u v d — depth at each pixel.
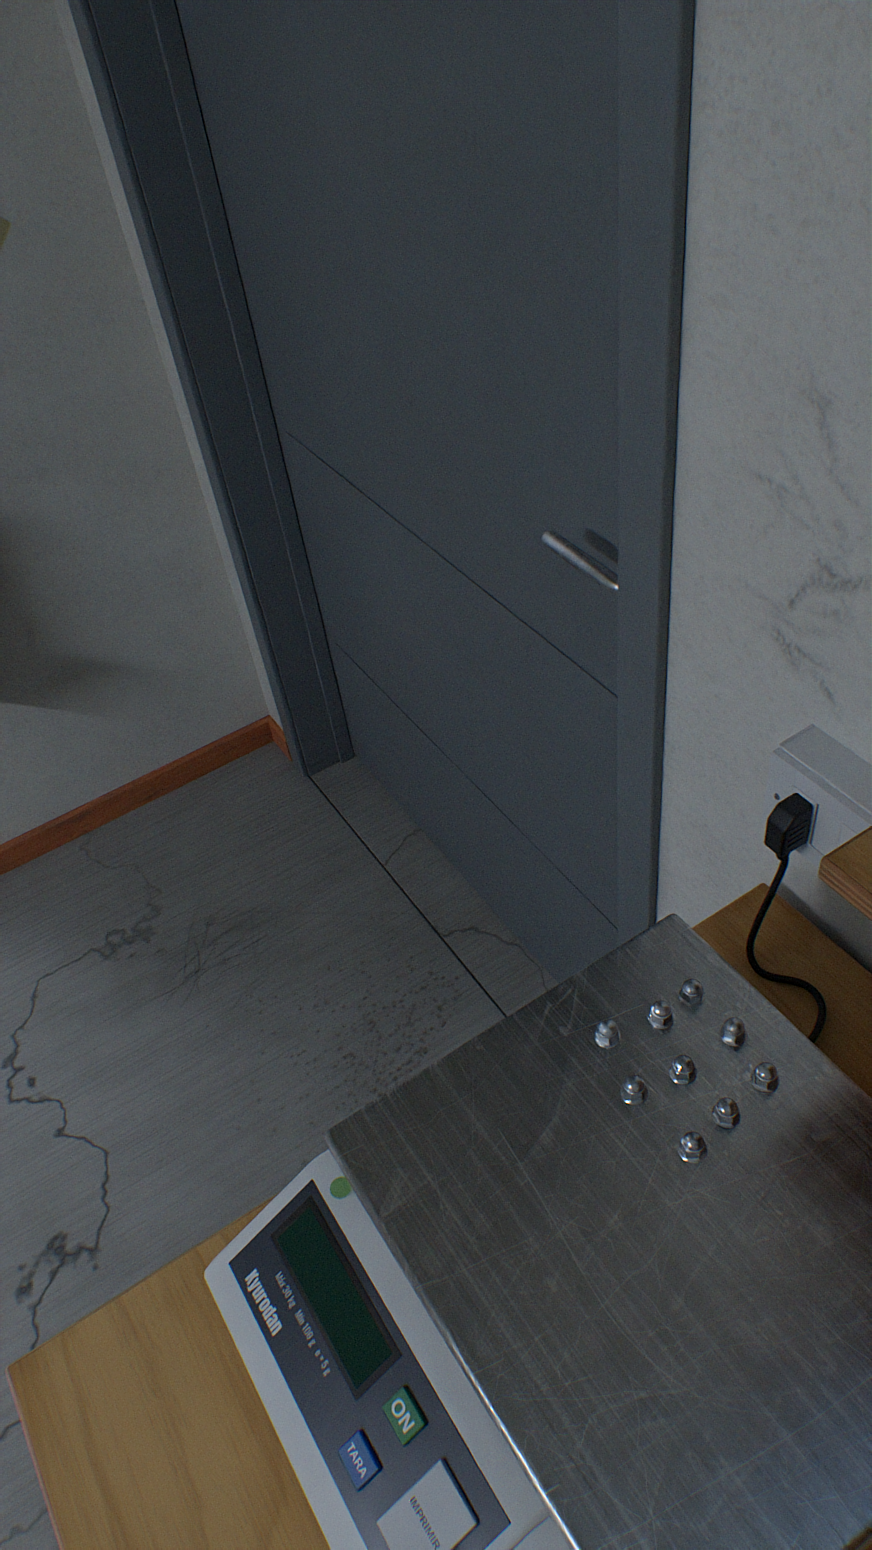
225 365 1.761
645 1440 0.558
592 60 0.845
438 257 1.169
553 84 0.895
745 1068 0.696
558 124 0.912
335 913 2.116
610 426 1.043
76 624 2.068
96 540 1.994
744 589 0.805
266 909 2.143
